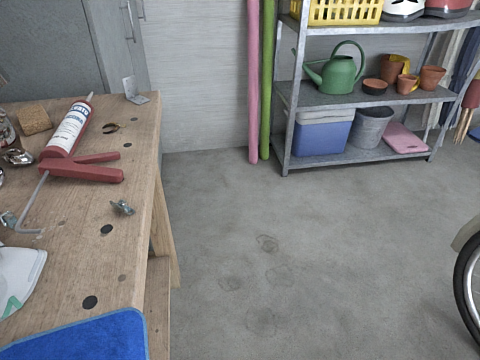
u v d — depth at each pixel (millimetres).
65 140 575
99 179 530
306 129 1862
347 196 1813
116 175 525
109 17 991
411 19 1547
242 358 1106
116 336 322
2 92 885
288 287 1339
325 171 2013
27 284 359
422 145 2046
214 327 1201
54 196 510
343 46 1920
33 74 867
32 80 877
